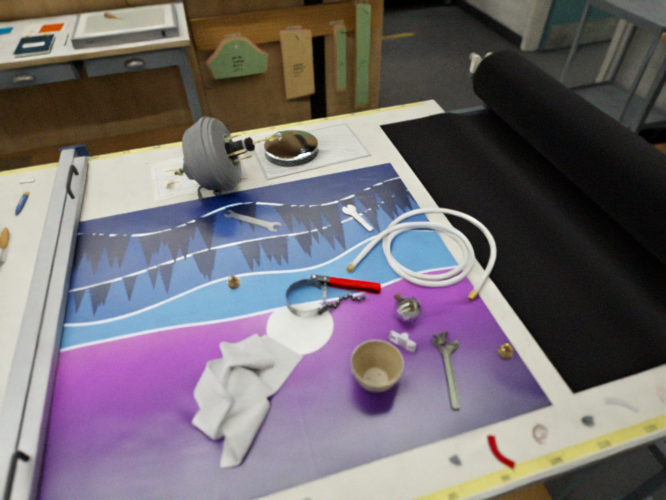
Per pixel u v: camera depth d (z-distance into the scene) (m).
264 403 0.868
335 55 3.007
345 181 1.388
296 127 1.622
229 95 3.036
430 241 1.196
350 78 3.198
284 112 3.233
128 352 0.977
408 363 0.944
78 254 1.191
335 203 1.315
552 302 1.047
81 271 1.148
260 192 1.359
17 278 1.138
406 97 3.609
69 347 0.989
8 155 2.778
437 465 0.801
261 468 0.803
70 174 1.321
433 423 0.853
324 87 3.189
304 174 1.421
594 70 3.875
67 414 0.882
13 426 0.827
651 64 3.036
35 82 2.146
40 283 1.071
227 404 0.834
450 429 0.844
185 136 1.253
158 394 0.907
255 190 1.367
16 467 0.748
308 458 0.813
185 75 2.328
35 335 0.967
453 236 1.194
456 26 4.658
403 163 1.451
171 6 2.372
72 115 2.841
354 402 0.886
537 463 0.800
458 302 1.052
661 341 0.961
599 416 0.857
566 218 1.287
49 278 1.086
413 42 4.390
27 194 1.365
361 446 0.826
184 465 0.810
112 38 2.120
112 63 2.184
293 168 1.438
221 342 0.990
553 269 1.117
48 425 0.863
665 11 2.638
